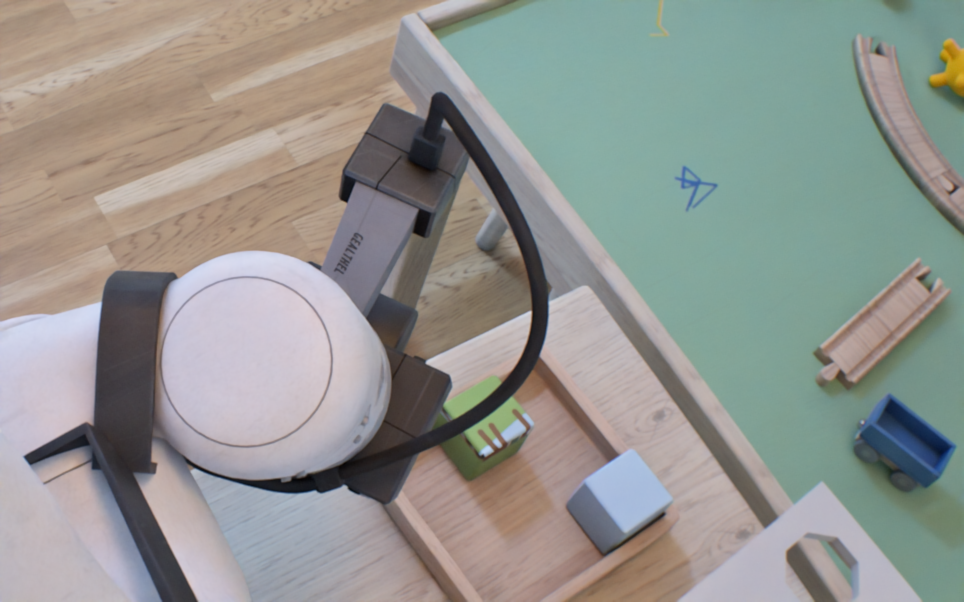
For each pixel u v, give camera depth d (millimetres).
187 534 404
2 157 1591
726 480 788
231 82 1666
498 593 742
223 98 1652
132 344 398
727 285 937
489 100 1022
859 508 843
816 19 1092
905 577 816
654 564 758
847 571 818
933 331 922
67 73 1666
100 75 1665
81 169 1585
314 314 391
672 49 1061
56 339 408
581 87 1033
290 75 1676
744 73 1052
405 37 1054
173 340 398
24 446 400
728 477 868
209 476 781
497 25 1065
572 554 755
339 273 514
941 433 826
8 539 288
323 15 1735
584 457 789
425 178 511
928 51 1081
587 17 1076
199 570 400
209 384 393
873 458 851
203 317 397
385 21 1734
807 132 1021
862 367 893
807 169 1000
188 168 1592
